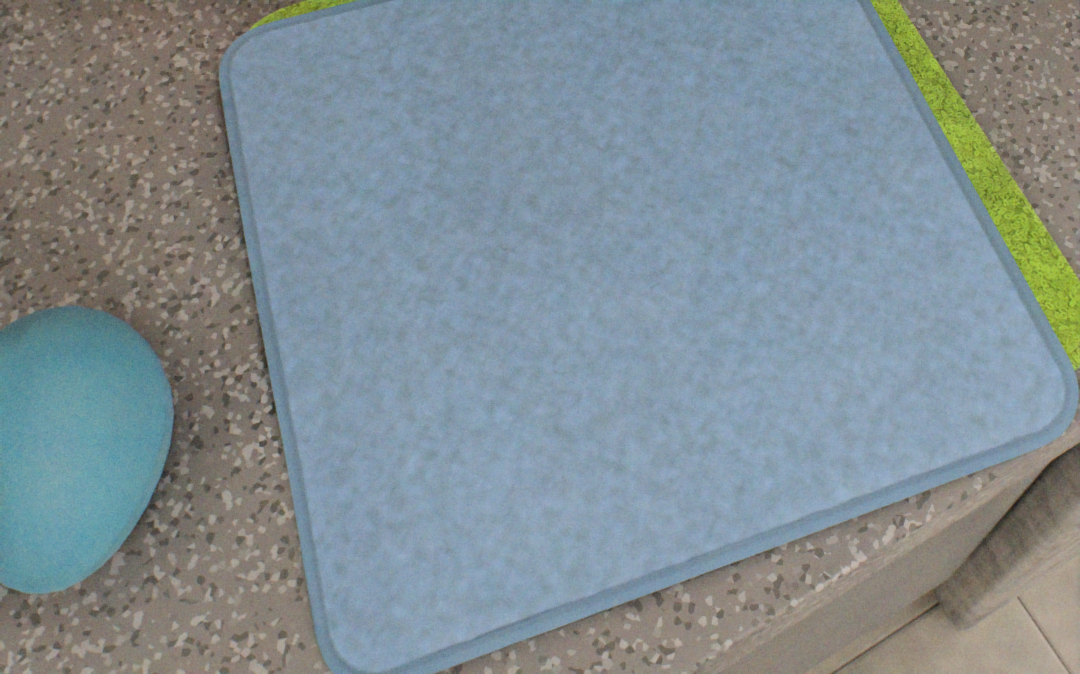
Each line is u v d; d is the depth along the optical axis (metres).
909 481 0.363
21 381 0.316
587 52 0.446
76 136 0.428
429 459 0.362
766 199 0.414
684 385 0.376
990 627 1.197
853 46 0.452
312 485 0.359
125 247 0.404
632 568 0.346
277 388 0.375
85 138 0.428
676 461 0.363
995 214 0.414
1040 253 0.406
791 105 0.436
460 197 0.411
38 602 0.342
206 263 0.402
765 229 0.408
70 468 0.313
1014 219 0.413
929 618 1.200
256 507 0.358
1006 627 1.197
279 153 0.419
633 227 0.407
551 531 0.351
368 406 0.370
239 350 0.385
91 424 0.318
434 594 0.340
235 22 0.458
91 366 0.325
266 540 0.352
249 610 0.342
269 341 0.383
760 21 0.457
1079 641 1.191
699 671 0.344
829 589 0.359
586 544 0.349
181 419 0.372
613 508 0.355
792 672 0.965
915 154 0.426
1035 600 1.212
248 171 0.415
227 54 0.444
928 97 0.440
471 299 0.390
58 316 0.336
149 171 0.421
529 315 0.388
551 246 0.401
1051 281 0.400
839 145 0.427
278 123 0.426
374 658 0.332
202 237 0.407
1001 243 0.407
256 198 0.409
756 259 0.401
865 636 1.190
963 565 1.050
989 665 1.177
